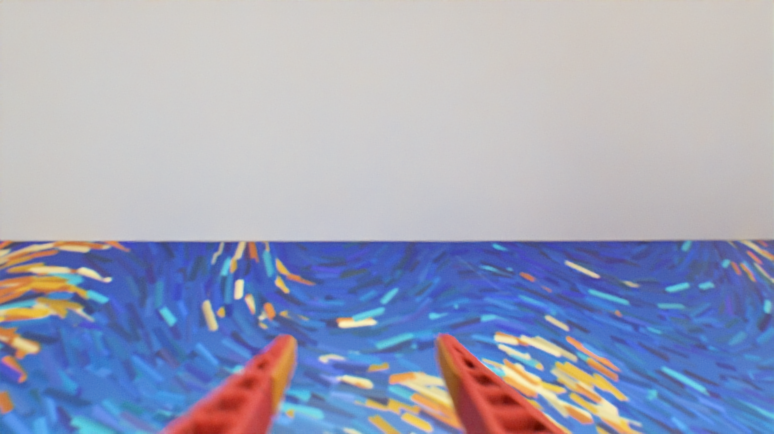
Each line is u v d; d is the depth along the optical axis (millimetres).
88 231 549
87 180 499
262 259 573
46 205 514
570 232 677
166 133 474
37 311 465
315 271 568
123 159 488
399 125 508
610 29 462
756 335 570
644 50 484
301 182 544
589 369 495
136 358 437
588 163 587
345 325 504
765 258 719
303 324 498
